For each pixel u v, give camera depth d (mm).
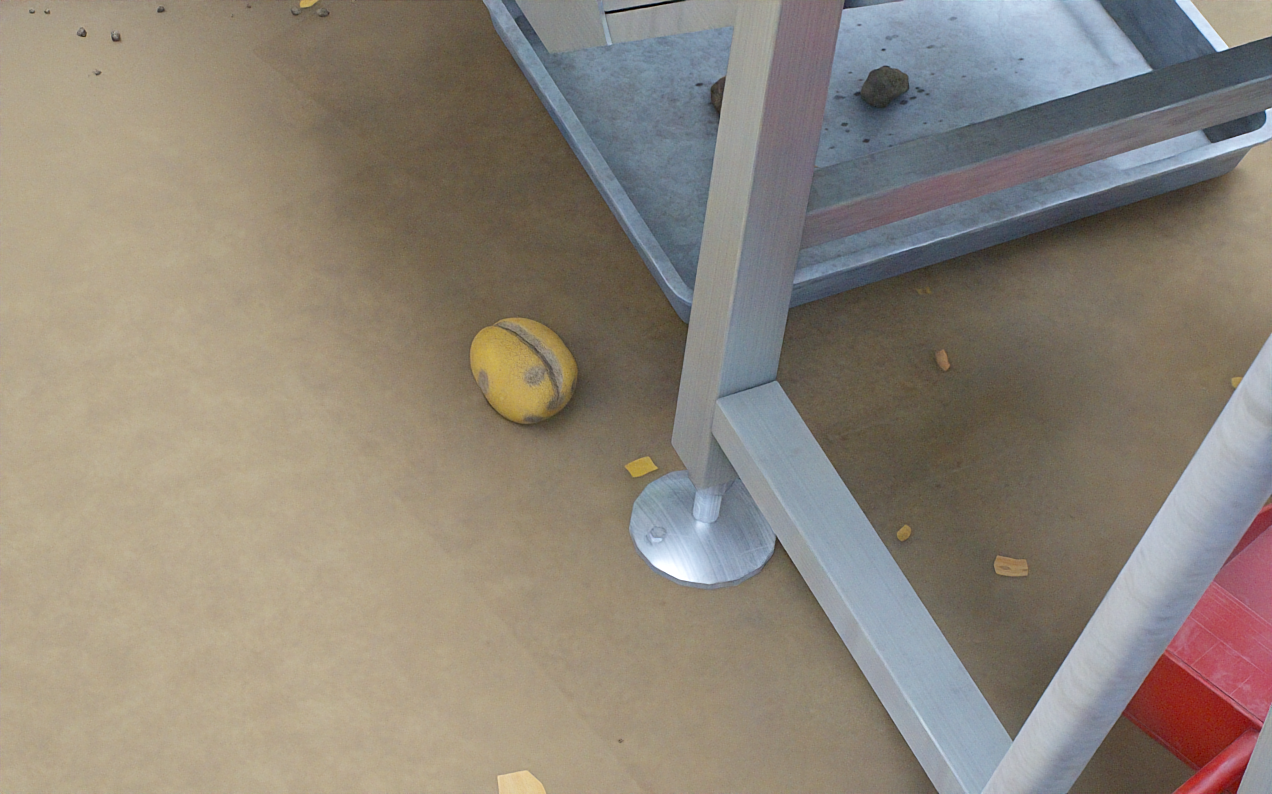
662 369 2195
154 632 2028
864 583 1901
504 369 2128
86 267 2209
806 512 1930
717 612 2074
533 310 2218
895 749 2019
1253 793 1532
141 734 1981
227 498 2097
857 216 1921
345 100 2327
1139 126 1980
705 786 1990
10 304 2184
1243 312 2270
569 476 2131
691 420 2022
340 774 1974
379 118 2319
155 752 1973
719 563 2085
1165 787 2017
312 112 2317
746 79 1812
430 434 2144
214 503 2094
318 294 2211
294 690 2010
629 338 2209
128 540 2070
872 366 2213
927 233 2224
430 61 2358
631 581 2082
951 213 2304
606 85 2355
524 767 1988
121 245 2224
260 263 2224
